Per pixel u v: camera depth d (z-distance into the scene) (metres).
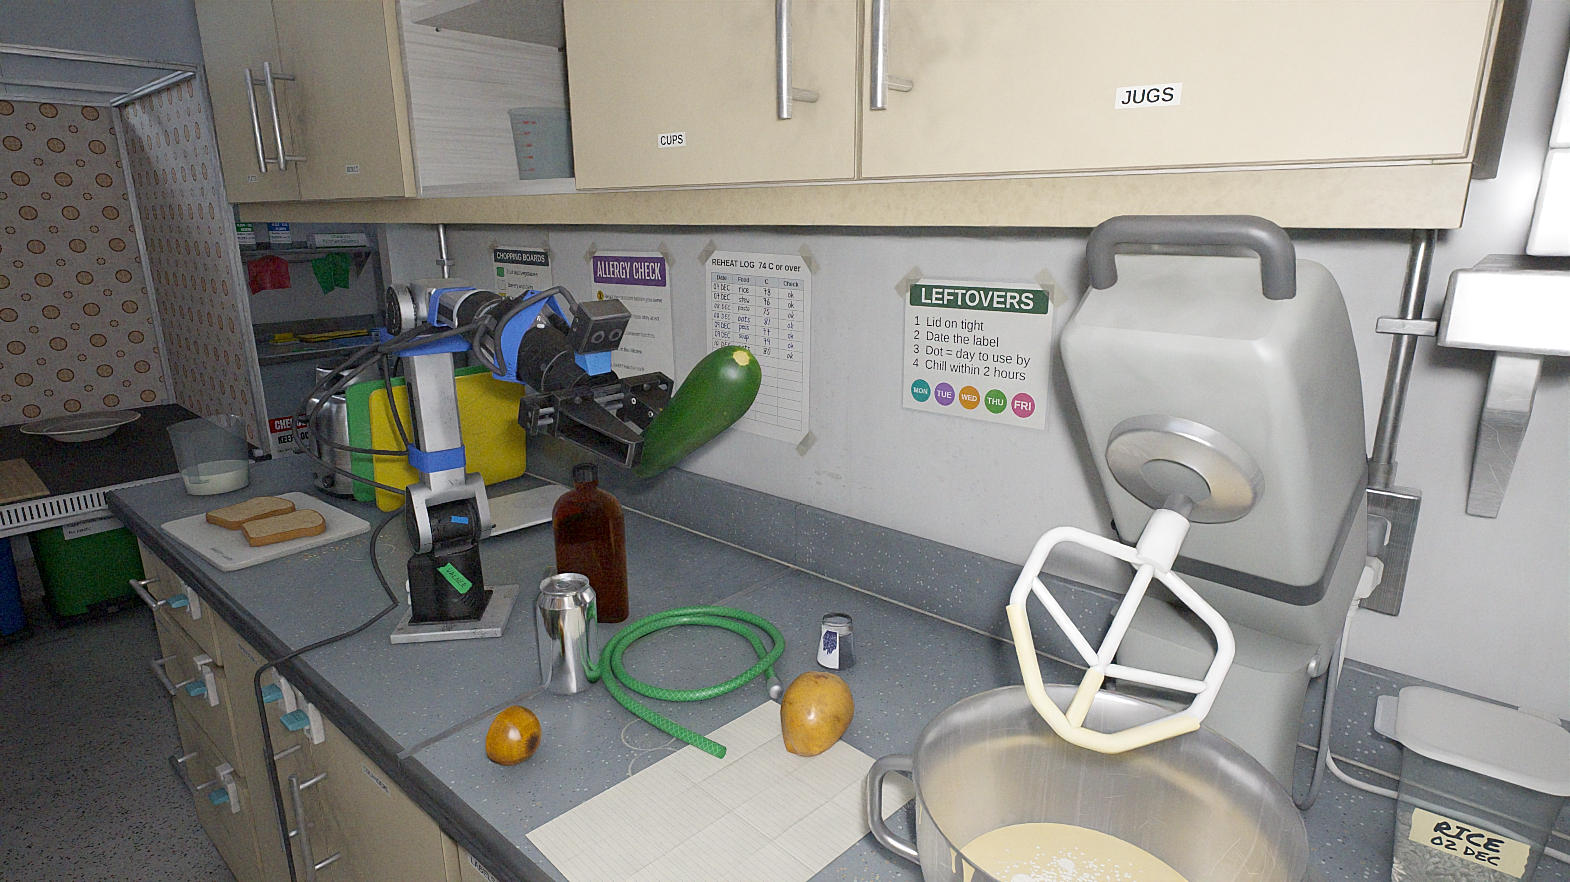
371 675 0.986
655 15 0.811
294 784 1.082
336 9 1.244
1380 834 0.726
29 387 2.687
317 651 1.042
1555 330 0.381
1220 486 0.478
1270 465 0.458
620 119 0.874
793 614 1.131
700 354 1.366
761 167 0.760
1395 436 0.752
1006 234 0.977
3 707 2.532
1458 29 0.432
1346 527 0.549
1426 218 0.470
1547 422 0.695
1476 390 0.722
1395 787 0.785
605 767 0.820
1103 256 0.469
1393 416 0.748
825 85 0.697
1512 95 0.657
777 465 1.299
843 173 0.702
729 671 0.991
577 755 0.838
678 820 0.746
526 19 1.152
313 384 3.473
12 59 2.978
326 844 1.185
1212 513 0.502
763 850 0.710
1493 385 0.447
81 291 2.743
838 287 1.154
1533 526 0.714
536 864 0.698
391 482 1.493
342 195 1.355
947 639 1.063
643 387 0.748
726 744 0.853
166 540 1.402
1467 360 0.722
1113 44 0.543
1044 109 0.581
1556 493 0.700
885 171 0.675
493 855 0.725
